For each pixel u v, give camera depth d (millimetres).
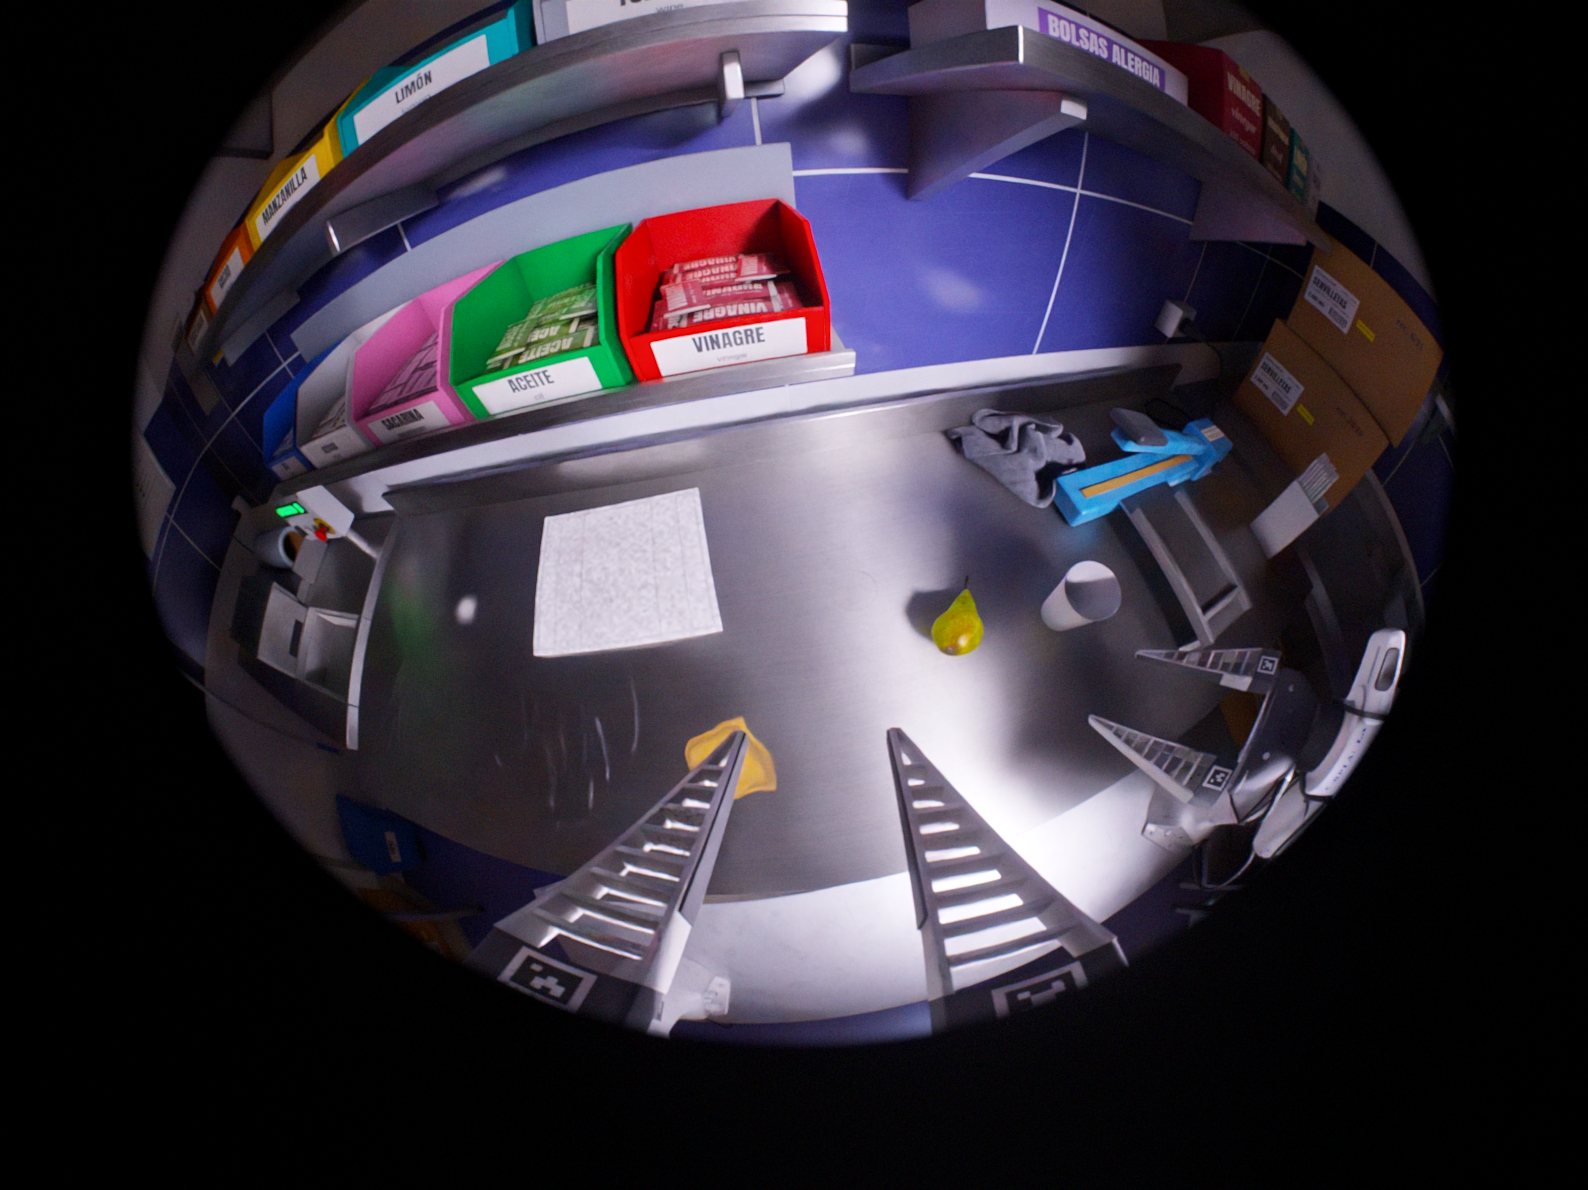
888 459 614
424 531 551
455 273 337
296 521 367
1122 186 380
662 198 347
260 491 446
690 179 337
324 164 76
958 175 305
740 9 103
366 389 255
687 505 571
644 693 378
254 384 277
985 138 229
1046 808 228
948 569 472
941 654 393
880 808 269
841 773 305
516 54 90
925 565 480
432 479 598
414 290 330
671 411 599
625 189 330
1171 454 504
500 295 320
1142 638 349
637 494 597
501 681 370
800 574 486
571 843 219
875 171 373
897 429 627
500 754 293
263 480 430
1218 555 348
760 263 341
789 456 632
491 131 181
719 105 276
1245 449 537
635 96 241
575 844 219
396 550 517
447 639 404
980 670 371
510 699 354
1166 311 566
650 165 316
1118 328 609
